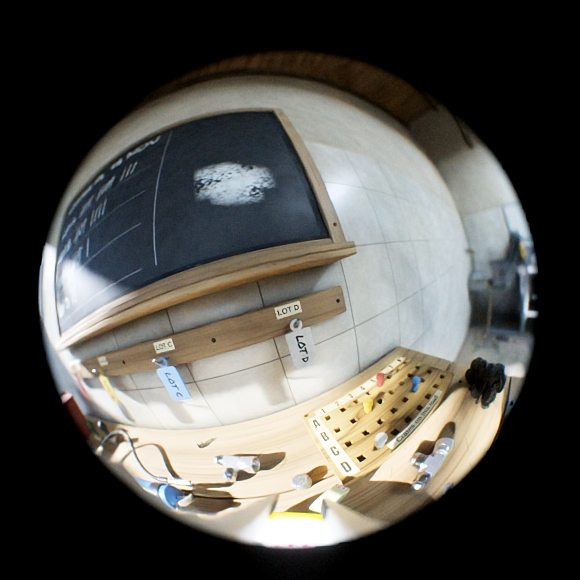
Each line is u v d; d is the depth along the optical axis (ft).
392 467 0.263
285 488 0.315
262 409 0.952
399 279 1.328
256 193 0.840
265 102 0.858
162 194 0.644
